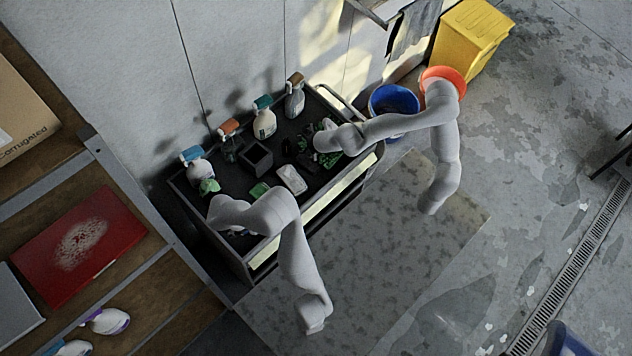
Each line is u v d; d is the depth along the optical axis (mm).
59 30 915
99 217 1139
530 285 2636
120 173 806
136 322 1520
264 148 1688
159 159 1561
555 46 3695
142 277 1599
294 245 1114
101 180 1205
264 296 1560
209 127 1692
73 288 1041
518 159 3056
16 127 624
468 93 3240
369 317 1605
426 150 2935
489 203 2846
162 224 1068
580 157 3182
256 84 1755
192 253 2313
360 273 1676
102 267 1082
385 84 2997
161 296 1584
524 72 3465
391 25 2392
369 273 1683
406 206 1848
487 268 2634
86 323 1478
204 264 2300
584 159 3182
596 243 2924
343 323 1575
